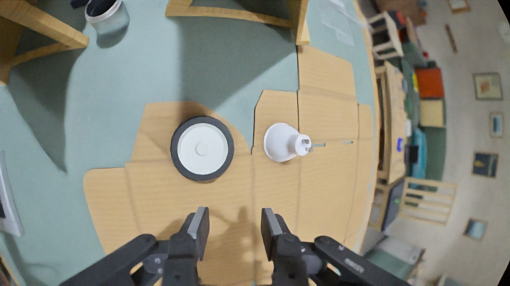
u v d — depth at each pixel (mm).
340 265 52
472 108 735
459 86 879
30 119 86
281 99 211
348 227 297
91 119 131
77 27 103
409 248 1463
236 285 207
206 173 161
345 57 263
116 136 145
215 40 177
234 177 195
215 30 176
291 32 215
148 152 158
